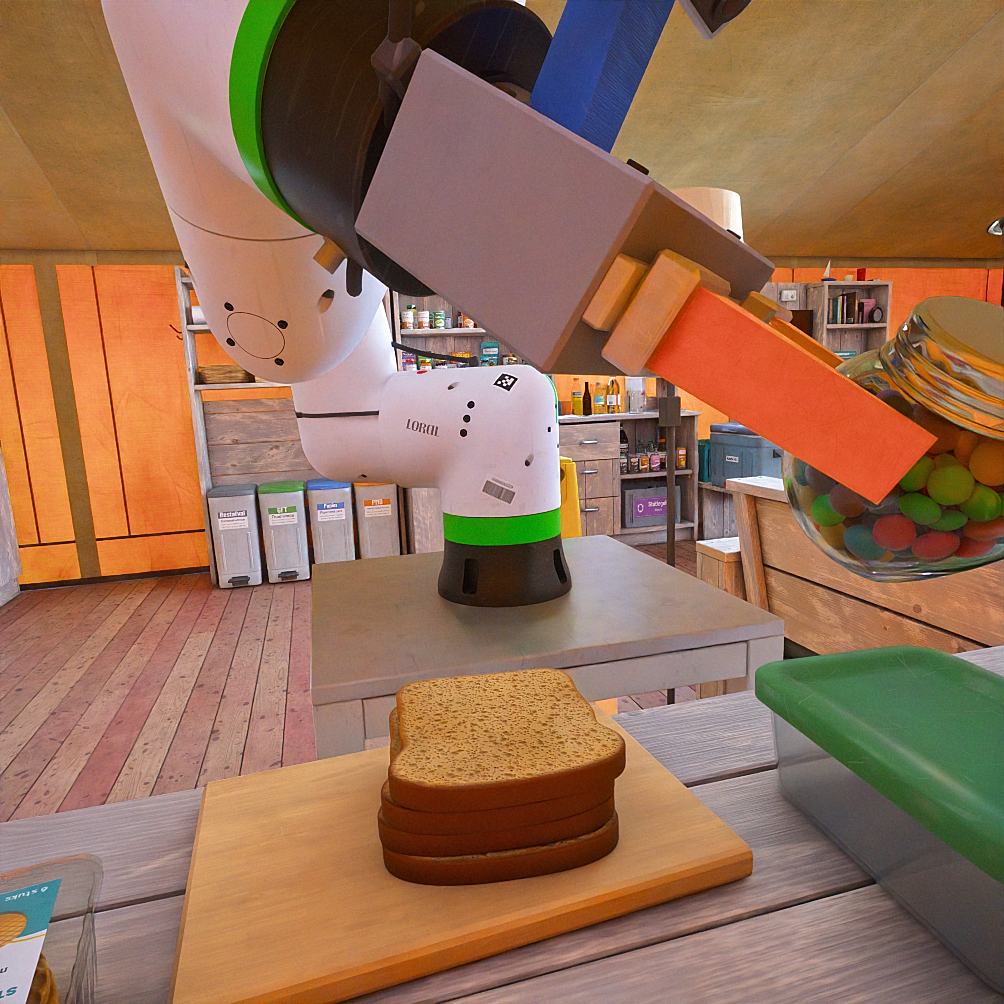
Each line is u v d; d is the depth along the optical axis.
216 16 0.225
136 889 0.344
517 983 0.281
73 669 2.929
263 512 4.067
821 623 1.724
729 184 4.180
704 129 3.611
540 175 0.159
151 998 0.281
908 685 0.379
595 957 0.294
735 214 1.634
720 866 0.323
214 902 0.309
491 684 0.407
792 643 1.931
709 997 0.270
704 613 0.681
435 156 0.174
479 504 0.722
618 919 0.311
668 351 0.163
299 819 0.367
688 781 0.417
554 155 0.157
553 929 0.298
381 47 0.189
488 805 0.307
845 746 0.320
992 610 1.244
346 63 0.203
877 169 4.248
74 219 3.748
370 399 0.758
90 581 4.318
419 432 0.728
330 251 0.251
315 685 0.550
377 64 0.190
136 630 3.401
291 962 0.274
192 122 0.262
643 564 0.874
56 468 4.171
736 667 0.651
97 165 3.335
